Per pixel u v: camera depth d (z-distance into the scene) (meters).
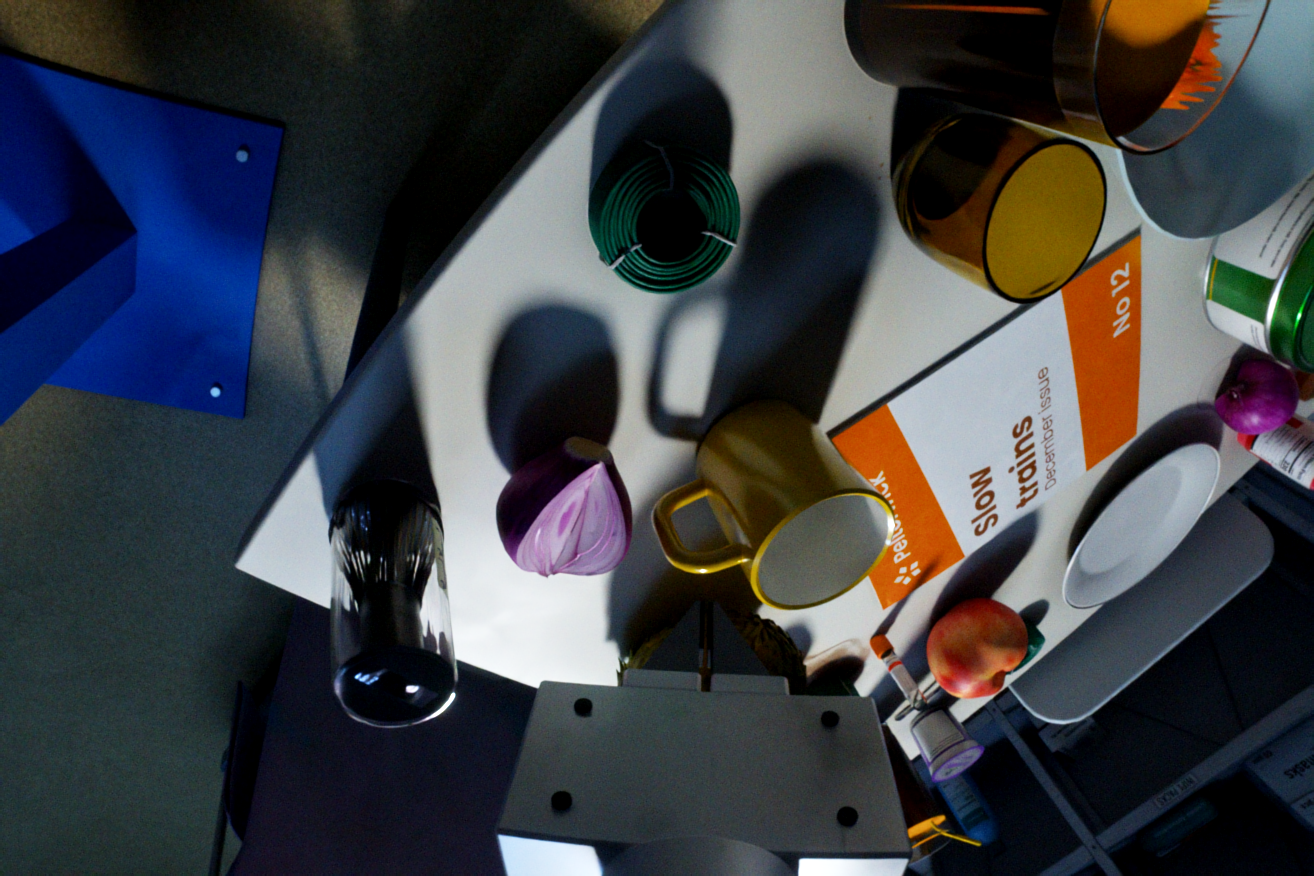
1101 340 0.427
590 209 0.285
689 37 0.256
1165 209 0.320
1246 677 1.355
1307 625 1.312
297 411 1.063
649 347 0.339
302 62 0.773
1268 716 1.036
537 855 0.171
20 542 1.024
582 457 0.314
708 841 0.157
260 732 0.625
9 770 1.341
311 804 0.536
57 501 1.005
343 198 0.896
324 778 0.571
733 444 0.354
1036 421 0.455
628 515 0.330
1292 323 0.374
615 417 0.358
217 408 1.002
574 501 0.325
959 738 0.653
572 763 0.192
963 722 1.836
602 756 0.195
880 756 0.192
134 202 0.788
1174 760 1.385
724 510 0.347
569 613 0.436
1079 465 0.506
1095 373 0.446
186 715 1.394
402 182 0.910
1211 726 1.362
